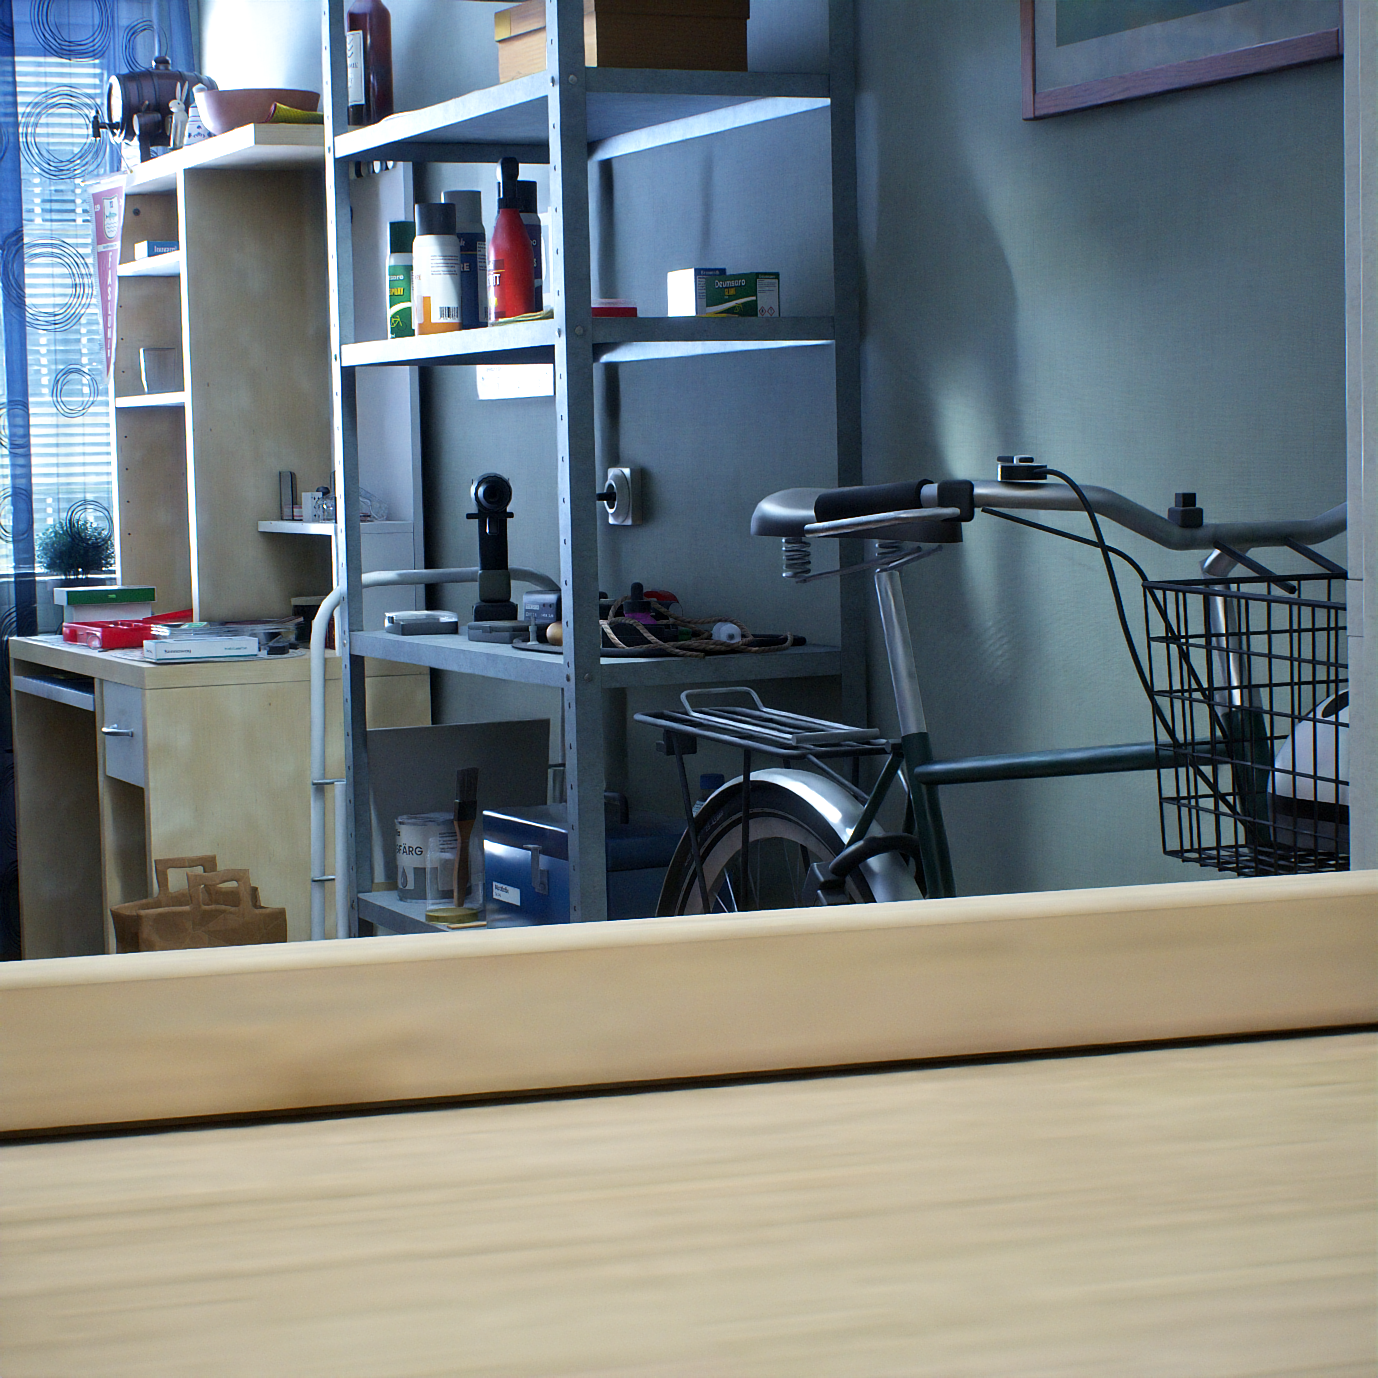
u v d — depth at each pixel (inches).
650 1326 18.24
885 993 25.31
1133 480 133.04
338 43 178.40
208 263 221.72
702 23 154.21
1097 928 25.80
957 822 148.62
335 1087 24.08
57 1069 23.47
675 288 163.48
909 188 149.60
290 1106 23.99
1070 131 136.14
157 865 202.97
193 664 204.99
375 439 217.02
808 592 161.72
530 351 184.36
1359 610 70.62
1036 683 141.26
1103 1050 26.10
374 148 179.60
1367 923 26.50
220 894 204.24
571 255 147.16
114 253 235.75
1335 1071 25.02
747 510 167.85
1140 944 25.92
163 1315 18.72
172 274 240.57
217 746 205.99
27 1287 19.42
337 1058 24.07
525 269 162.73
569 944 24.54
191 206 220.96
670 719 143.91
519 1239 20.32
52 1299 19.13
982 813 146.38
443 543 211.53
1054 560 139.27
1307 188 120.70
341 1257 19.97
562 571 149.17
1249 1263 19.31
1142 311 131.71
